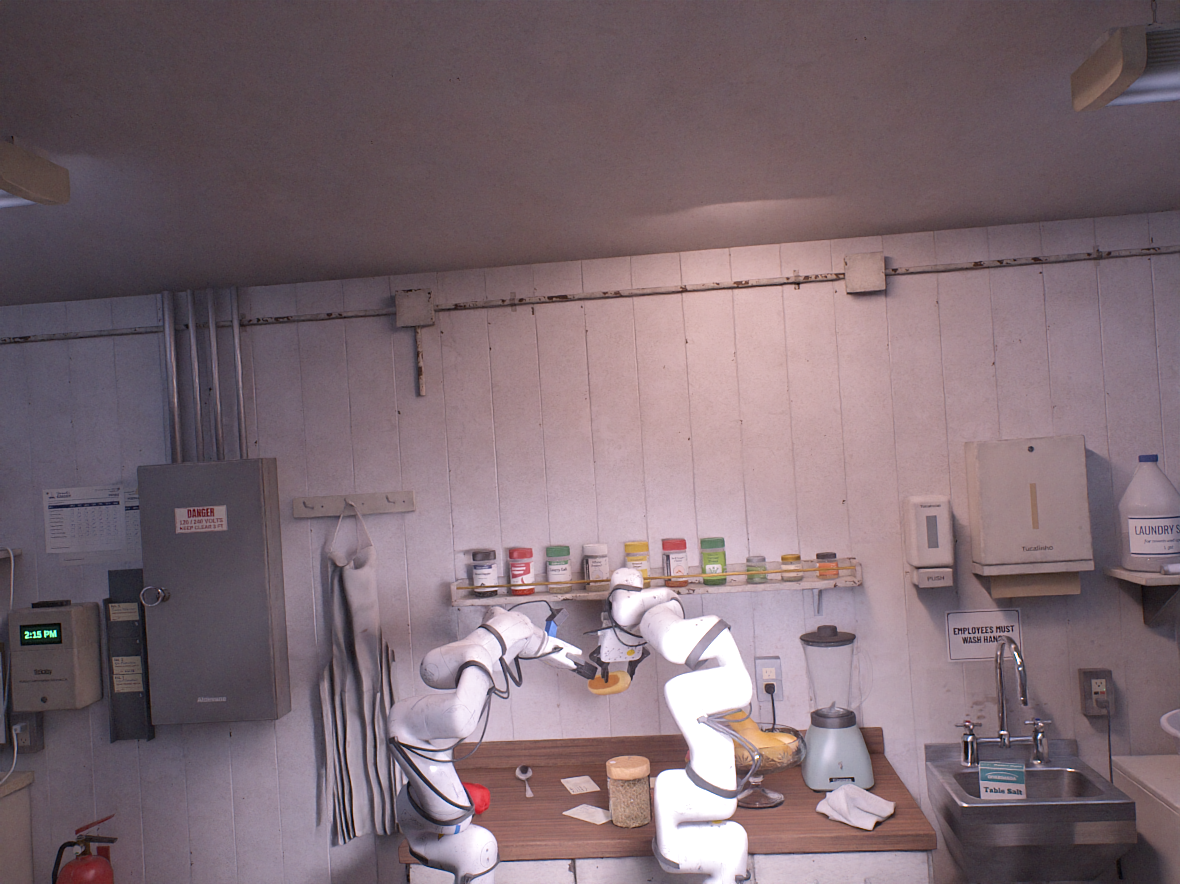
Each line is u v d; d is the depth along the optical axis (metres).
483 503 2.929
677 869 1.951
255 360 2.992
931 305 2.816
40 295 2.998
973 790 2.700
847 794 2.320
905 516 2.781
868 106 2.207
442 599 2.940
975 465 2.702
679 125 2.248
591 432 2.904
